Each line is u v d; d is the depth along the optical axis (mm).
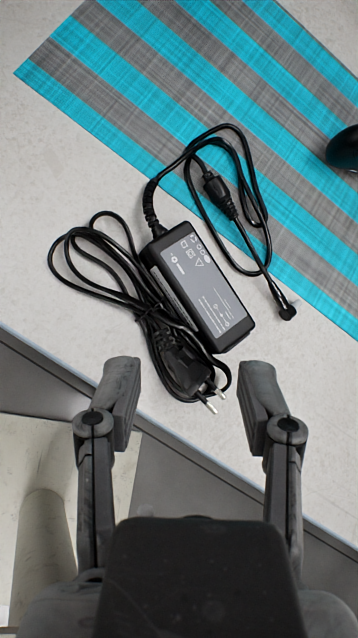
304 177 319
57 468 1055
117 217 257
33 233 247
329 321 311
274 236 303
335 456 298
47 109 260
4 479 1012
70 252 253
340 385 307
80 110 266
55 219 253
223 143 291
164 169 271
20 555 709
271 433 117
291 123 322
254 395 134
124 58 281
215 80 303
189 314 251
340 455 300
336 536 292
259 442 126
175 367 243
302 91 330
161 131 283
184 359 247
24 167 251
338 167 321
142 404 256
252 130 309
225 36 311
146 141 278
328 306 311
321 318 309
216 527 53
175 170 283
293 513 91
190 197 284
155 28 292
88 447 109
